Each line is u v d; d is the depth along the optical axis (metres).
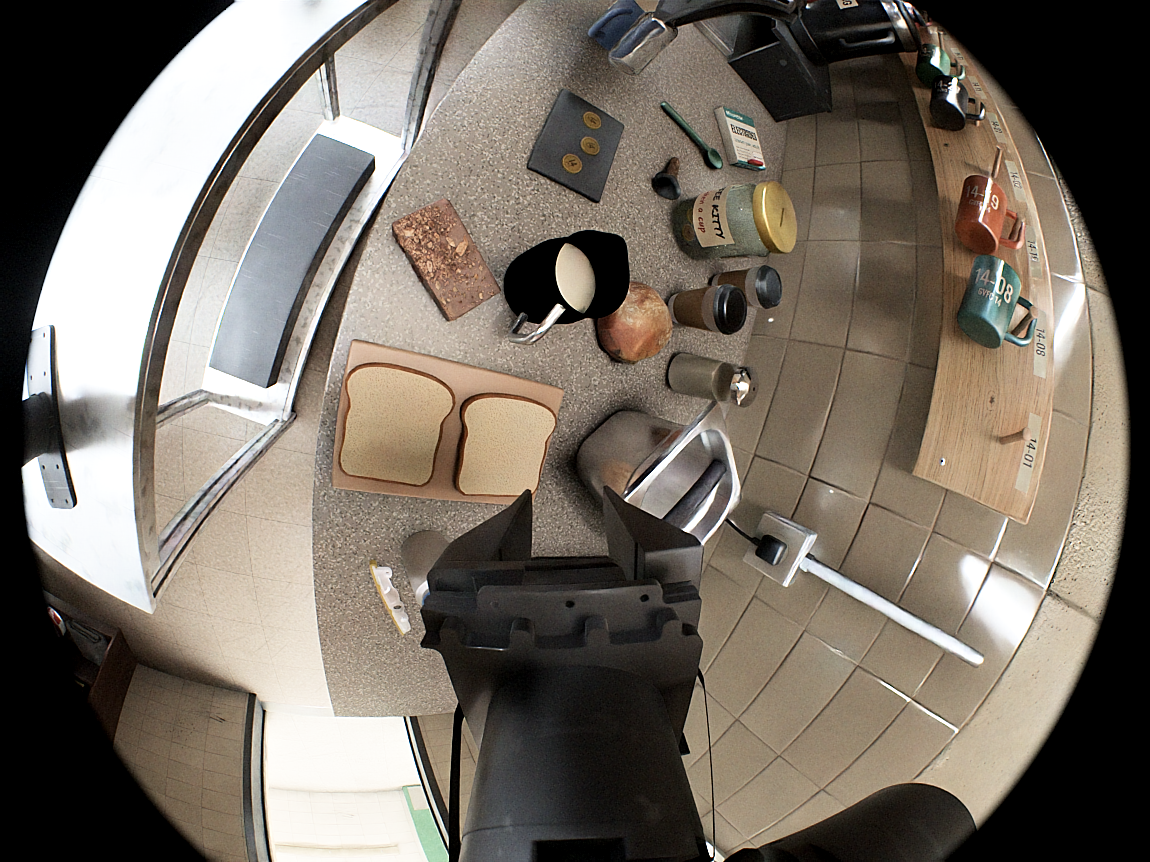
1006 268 0.132
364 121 0.674
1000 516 0.187
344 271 0.867
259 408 0.733
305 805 1.076
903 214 0.304
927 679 0.211
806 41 0.218
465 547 0.106
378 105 0.667
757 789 0.336
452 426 0.332
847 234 0.405
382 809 1.453
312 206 0.576
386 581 0.348
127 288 0.087
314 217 0.592
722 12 0.110
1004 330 0.159
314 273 0.700
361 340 0.265
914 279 0.310
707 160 0.393
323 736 1.238
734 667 0.473
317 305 0.753
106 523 0.103
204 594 0.778
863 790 0.197
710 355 0.525
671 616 0.079
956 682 0.170
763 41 0.356
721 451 0.378
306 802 1.110
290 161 0.598
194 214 0.116
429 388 0.296
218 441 0.758
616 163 0.337
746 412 0.568
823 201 0.438
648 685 0.079
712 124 0.382
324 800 1.236
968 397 0.235
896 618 0.274
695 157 0.389
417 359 0.294
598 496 0.419
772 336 0.539
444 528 0.377
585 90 0.277
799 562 0.407
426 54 0.326
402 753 1.611
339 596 0.324
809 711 0.338
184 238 0.119
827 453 0.432
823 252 0.449
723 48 0.315
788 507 0.473
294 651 1.075
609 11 0.175
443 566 0.093
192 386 0.651
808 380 0.473
